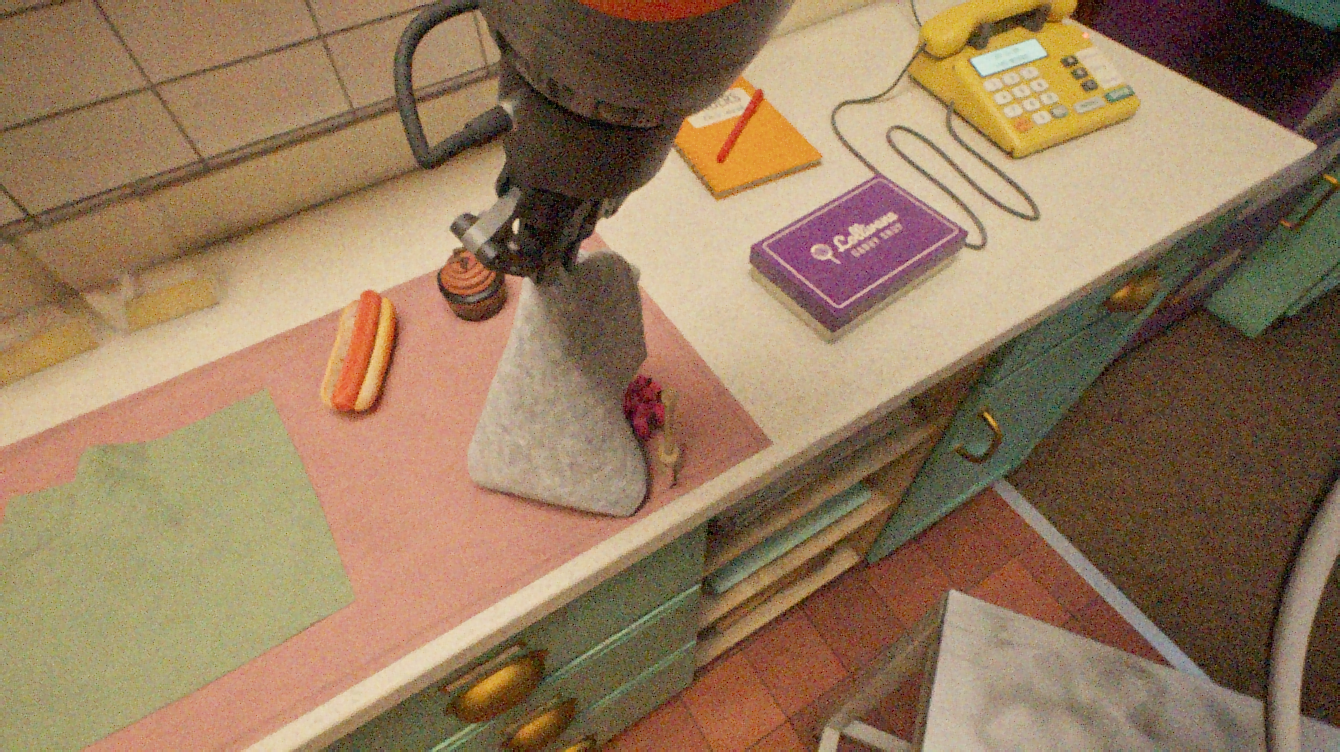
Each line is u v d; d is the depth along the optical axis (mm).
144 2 567
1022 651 615
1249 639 1344
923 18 971
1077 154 790
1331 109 1083
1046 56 818
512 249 308
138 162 647
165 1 574
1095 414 1647
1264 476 1545
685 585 735
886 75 890
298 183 732
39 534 538
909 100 857
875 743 1131
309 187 742
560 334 418
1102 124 805
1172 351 1752
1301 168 1242
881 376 614
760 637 1362
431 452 576
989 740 575
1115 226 720
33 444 588
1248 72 1061
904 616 1381
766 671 1325
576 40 186
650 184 773
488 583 511
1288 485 1532
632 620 721
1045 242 708
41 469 573
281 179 720
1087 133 812
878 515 1187
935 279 681
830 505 1080
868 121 834
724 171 765
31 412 608
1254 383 1691
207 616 498
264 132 688
